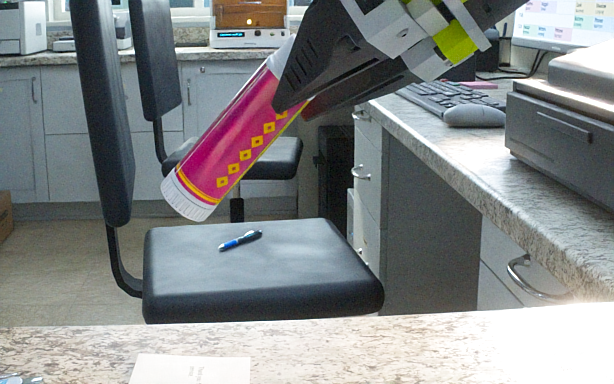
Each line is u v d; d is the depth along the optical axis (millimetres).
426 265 1952
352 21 318
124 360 439
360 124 2183
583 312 505
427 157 1127
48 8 3665
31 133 3277
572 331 476
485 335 473
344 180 3073
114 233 1487
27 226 3354
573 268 625
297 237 1679
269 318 1379
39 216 3458
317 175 3441
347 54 329
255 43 3401
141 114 3311
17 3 3168
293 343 465
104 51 1251
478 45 366
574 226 705
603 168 718
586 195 788
